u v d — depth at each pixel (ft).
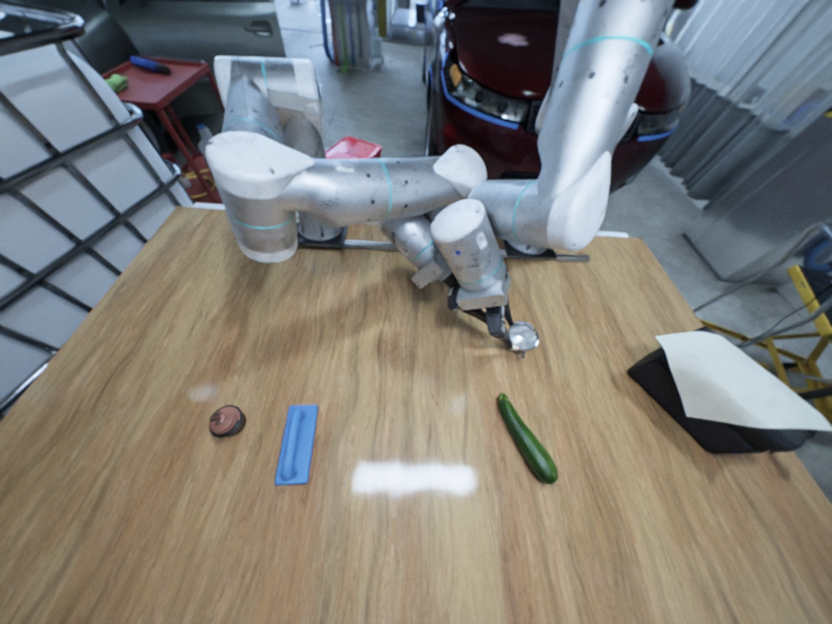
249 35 6.864
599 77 1.023
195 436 1.815
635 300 2.866
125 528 1.531
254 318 2.358
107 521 1.541
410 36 18.832
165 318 2.285
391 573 1.519
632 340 2.569
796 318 6.551
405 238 1.898
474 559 1.583
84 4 5.661
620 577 1.593
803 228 5.607
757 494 1.908
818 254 6.151
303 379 2.093
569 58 1.091
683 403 1.964
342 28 12.682
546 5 6.182
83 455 1.705
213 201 5.767
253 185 1.093
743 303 6.687
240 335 2.256
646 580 1.596
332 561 1.527
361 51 13.340
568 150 1.120
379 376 2.159
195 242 2.800
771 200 6.119
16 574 1.398
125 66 5.039
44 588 1.379
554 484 1.836
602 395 2.229
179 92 4.733
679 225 8.394
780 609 1.573
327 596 1.448
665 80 5.540
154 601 1.386
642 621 1.496
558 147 1.142
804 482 1.980
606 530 1.716
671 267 7.228
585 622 1.475
